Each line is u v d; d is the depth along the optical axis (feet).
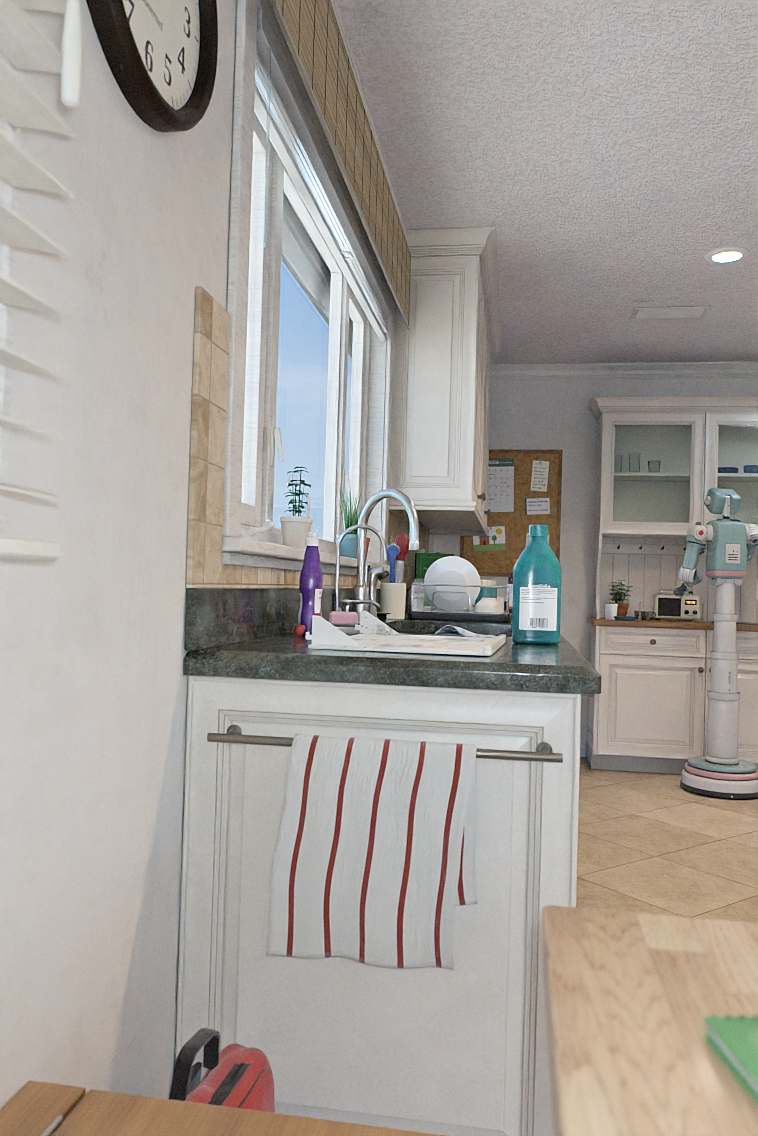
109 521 3.741
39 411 3.174
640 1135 1.396
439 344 11.408
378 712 4.499
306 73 5.833
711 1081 1.557
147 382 4.084
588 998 1.860
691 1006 1.838
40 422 3.183
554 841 4.350
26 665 3.133
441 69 7.787
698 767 14.724
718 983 1.950
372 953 4.205
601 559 17.689
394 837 4.218
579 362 17.649
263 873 4.574
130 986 4.072
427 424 11.406
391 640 5.536
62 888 3.427
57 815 3.375
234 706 4.620
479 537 18.102
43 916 3.292
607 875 10.339
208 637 4.779
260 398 6.686
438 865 4.205
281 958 4.548
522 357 17.397
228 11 5.046
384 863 4.213
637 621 16.184
